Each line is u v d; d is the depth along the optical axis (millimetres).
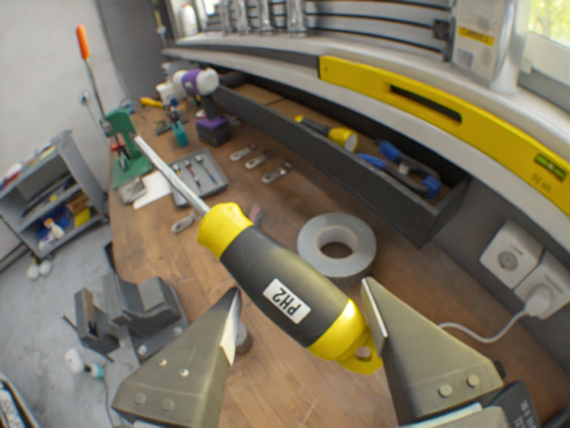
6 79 1039
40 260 1814
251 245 117
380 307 102
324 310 106
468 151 281
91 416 929
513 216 296
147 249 560
